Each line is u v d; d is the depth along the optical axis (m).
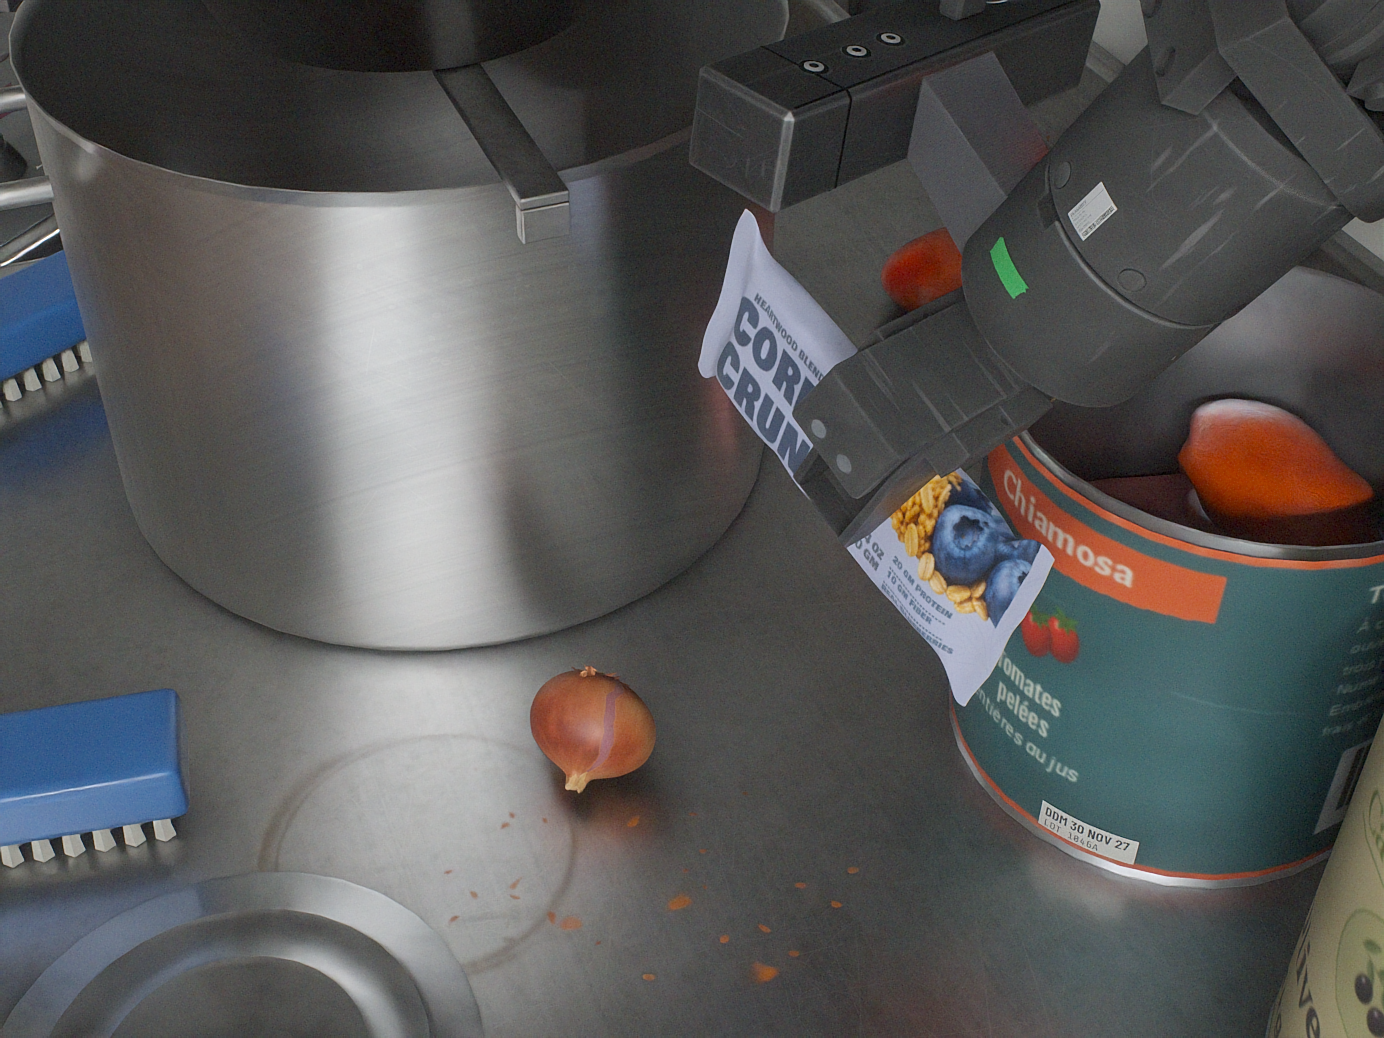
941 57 0.428
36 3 0.653
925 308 0.436
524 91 0.818
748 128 0.405
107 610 0.692
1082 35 0.470
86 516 0.735
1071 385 0.420
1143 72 0.375
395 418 0.600
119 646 0.677
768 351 0.536
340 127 0.819
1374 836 0.452
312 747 0.638
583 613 0.680
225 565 0.668
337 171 0.832
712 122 0.413
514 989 0.561
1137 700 0.548
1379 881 0.448
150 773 0.577
